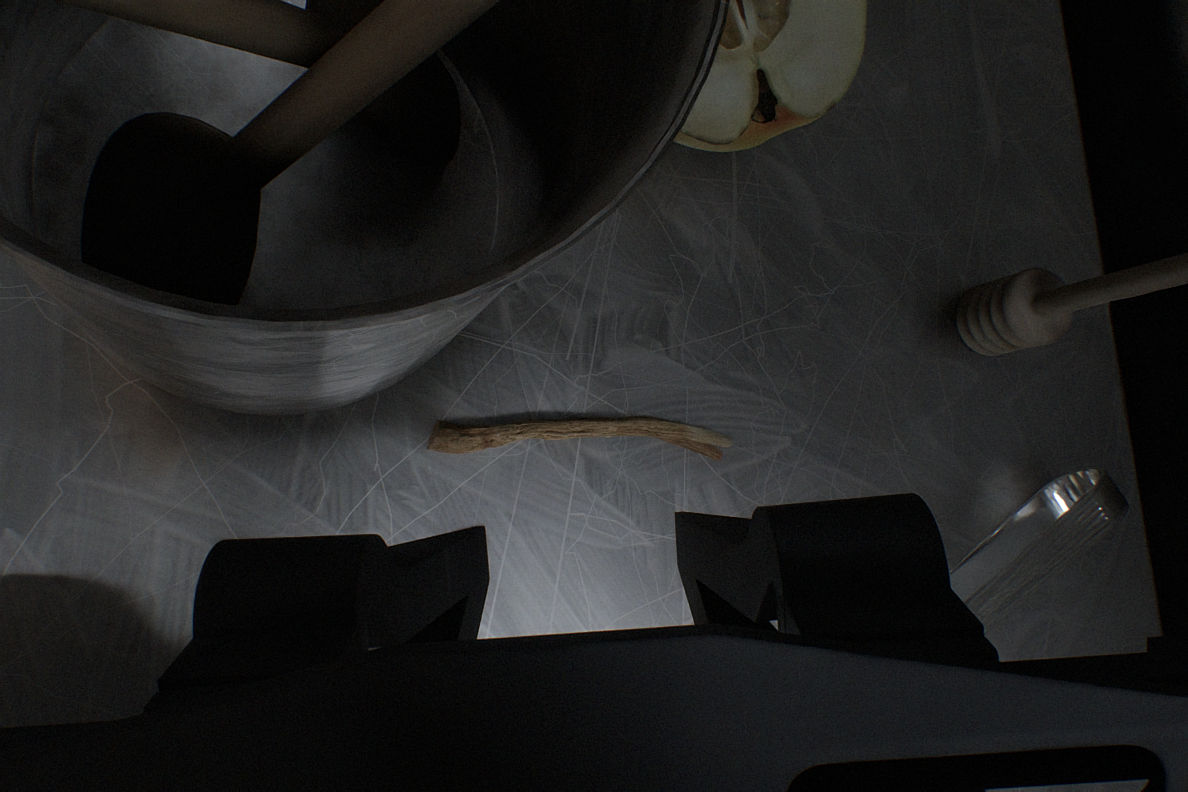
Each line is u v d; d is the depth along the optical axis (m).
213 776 0.105
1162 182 0.360
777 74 0.297
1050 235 0.354
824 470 0.329
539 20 0.251
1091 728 0.104
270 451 0.295
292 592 0.145
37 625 0.278
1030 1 0.360
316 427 0.298
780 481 0.326
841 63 0.302
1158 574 0.379
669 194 0.327
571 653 0.103
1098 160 0.386
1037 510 0.341
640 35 0.194
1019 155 0.354
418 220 0.306
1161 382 0.369
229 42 0.207
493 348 0.311
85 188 0.288
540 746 0.104
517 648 0.103
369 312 0.152
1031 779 0.120
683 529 0.210
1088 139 0.389
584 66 0.229
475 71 0.303
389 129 0.256
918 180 0.345
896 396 0.337
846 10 0.304
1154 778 0.107
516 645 0.104
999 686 0.103
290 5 0.222
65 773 0.105
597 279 0.319
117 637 0.282
